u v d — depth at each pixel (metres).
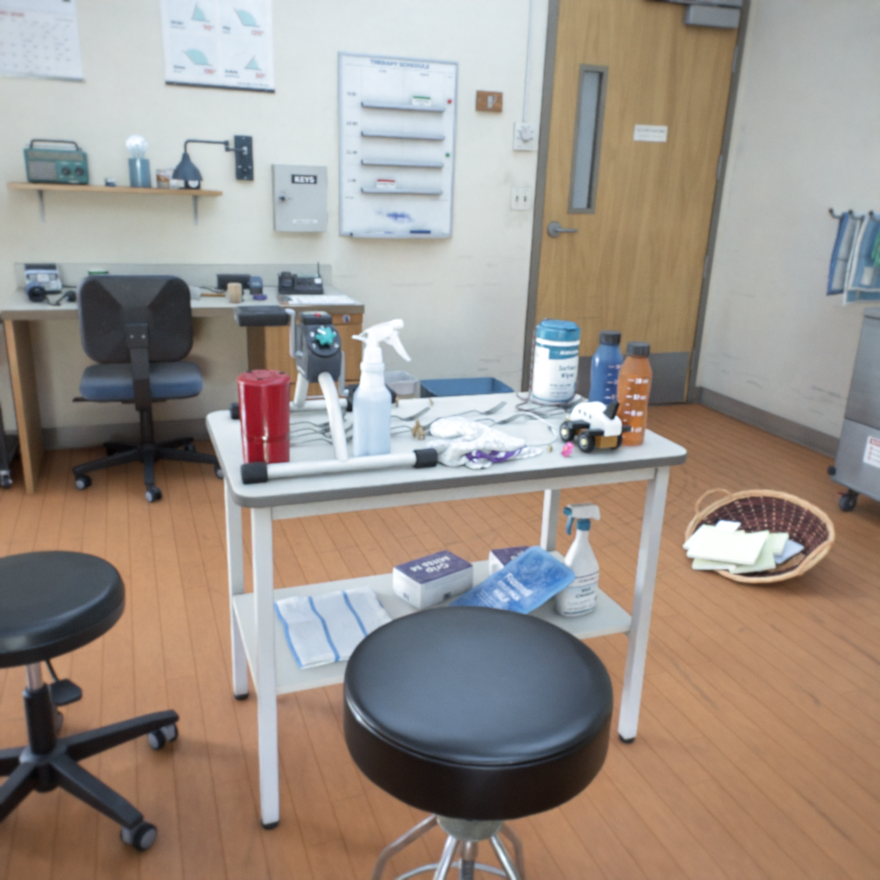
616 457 1.690
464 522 3.188
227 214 3.784
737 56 4.438
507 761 0.916
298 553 2.880
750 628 2.510
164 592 2.588
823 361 4.146
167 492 3.372
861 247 3.368
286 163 3.807
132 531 3.006
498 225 4.262
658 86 4.335
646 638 1.893
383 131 3.901
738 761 1.934
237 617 1.896
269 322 1.573
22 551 2.826
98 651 2.268
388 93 3.857
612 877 1.602
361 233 3.947
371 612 1.904
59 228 3.566
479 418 1.925
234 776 1.824
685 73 4.367
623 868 1.623
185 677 2.166
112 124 3.519
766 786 1.860
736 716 2.095
